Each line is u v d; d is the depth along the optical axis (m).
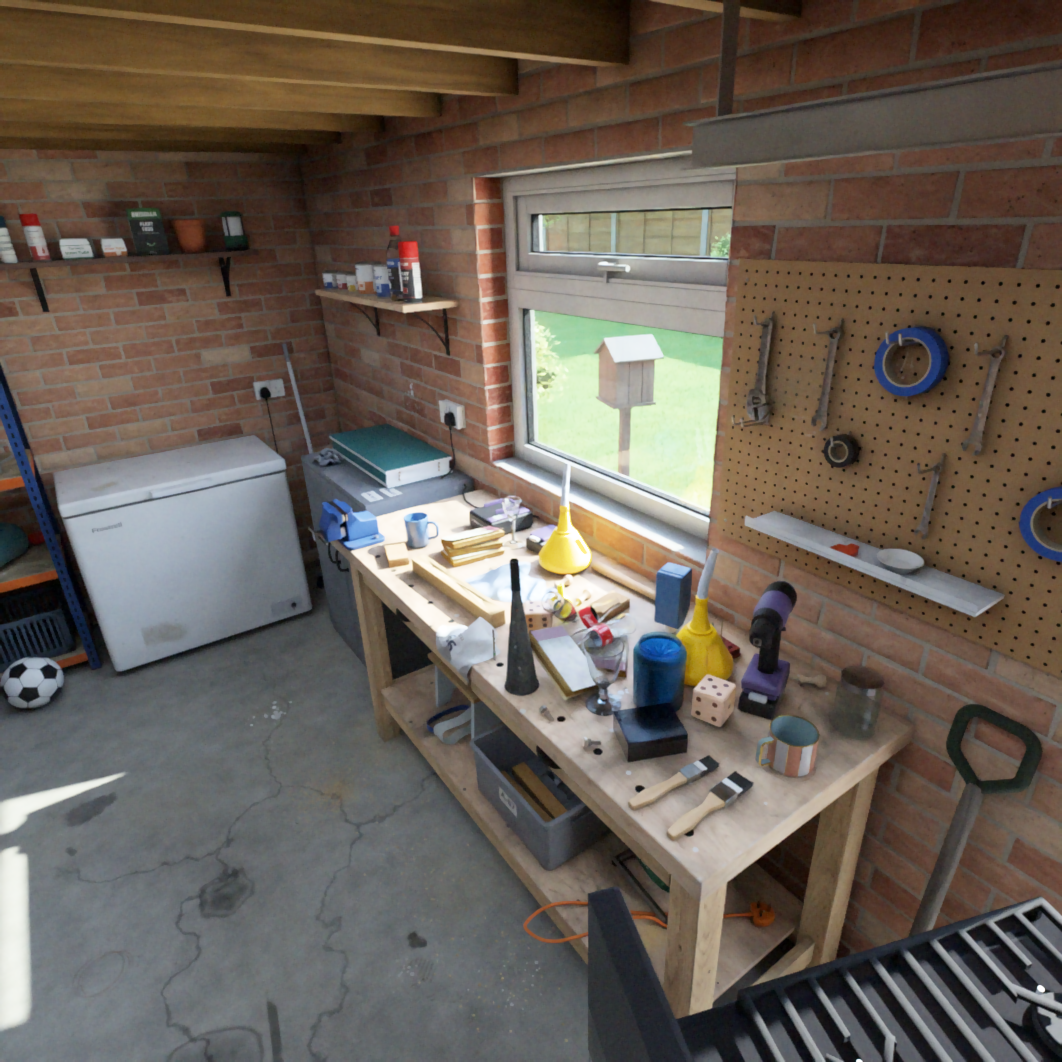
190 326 3.346
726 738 1.370
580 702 1.486
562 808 1.985
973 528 1.180
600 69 1.631
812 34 1.212
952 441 1.171
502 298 2.391
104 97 1.747
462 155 2.206
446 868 2.147
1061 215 0.991
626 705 1.472
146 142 2.897
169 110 2.189
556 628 1.590
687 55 1.426
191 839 2.281
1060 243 0.999
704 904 1.190
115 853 2.240
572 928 1.692
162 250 3.005
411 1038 1.705
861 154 0.819
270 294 3.503
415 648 2.835
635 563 2.021
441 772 2.251
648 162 1.725
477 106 2.066
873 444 1.289
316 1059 1.669
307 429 3.699
